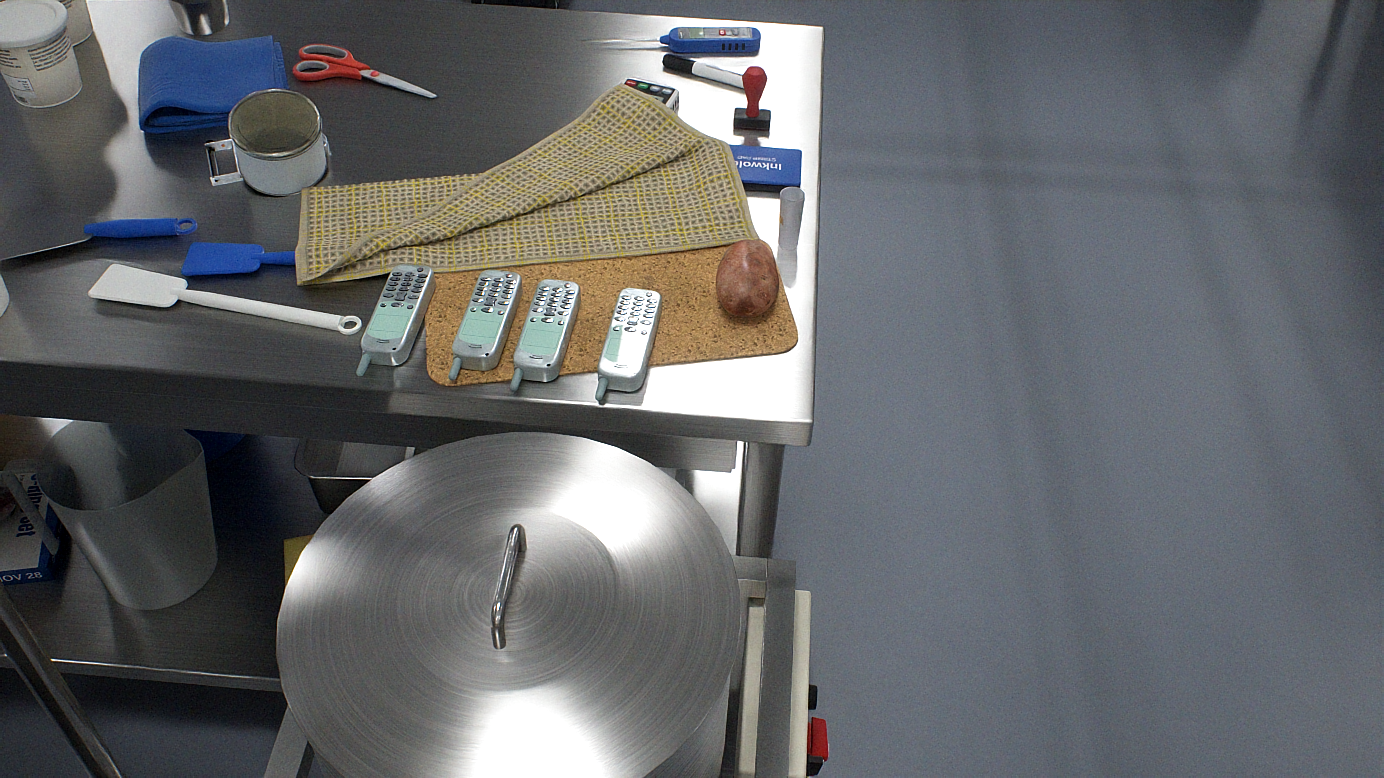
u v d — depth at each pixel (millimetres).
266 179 1486
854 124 3147
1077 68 3341
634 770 913
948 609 2186
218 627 1872
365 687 946
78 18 1701
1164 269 2804
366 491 1079
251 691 2048
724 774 1897
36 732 1990
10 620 846
